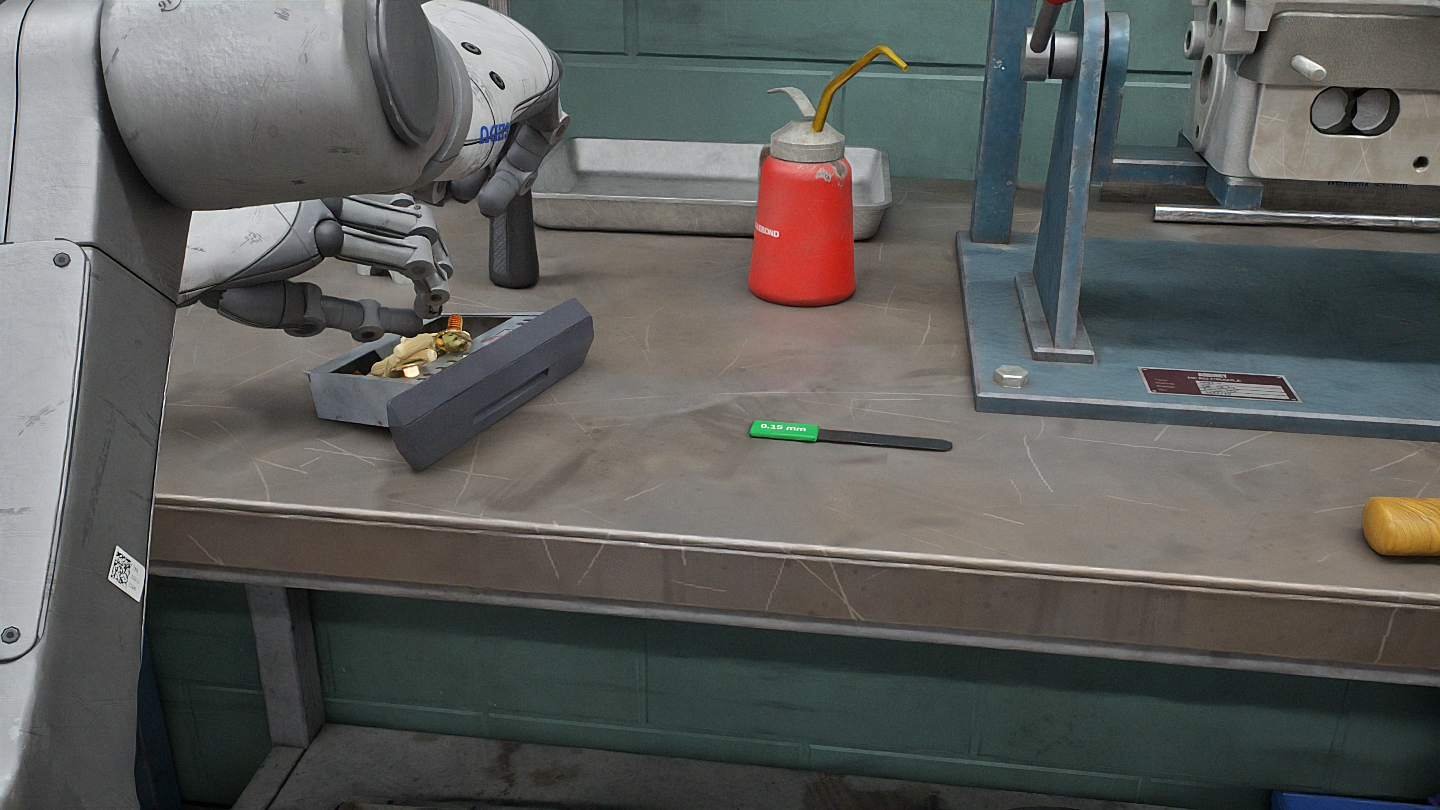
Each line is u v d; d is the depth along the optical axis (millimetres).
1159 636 585
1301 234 1062
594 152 1207
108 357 347
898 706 1488
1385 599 561
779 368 784
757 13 1188
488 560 618
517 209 888
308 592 1535
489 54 498
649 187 1168
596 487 640
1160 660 641
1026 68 758
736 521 610
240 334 826
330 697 1601
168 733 1660
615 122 1248
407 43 367
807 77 1206
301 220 635
